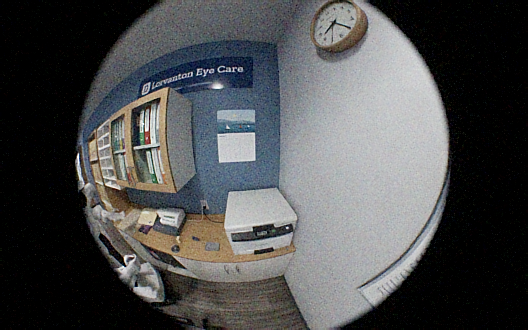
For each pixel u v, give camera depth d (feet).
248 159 2.833
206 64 1.982
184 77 1.916
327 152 1.250
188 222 2.542
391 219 0.321
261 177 3.041
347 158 0.931
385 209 0.417
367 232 0.526
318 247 1.213
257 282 2.286
